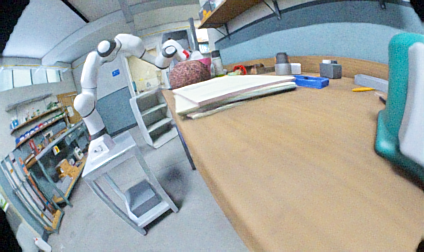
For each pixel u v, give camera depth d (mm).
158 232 758
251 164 78
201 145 110
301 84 238
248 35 728
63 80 1562
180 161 1576
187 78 472
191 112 174
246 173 73
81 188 1229
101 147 580
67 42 924
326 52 368
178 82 476
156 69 5262
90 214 830
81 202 970
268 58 664
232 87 211
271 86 201
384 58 144
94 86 517
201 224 811
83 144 2245
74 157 1741
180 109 174
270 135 102
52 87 1155
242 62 889
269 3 457
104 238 616
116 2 1013
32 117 552
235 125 131
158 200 853
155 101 2195
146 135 1932
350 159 55
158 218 879
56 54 850
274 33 555
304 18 363
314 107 133
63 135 1144
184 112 171
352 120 89
